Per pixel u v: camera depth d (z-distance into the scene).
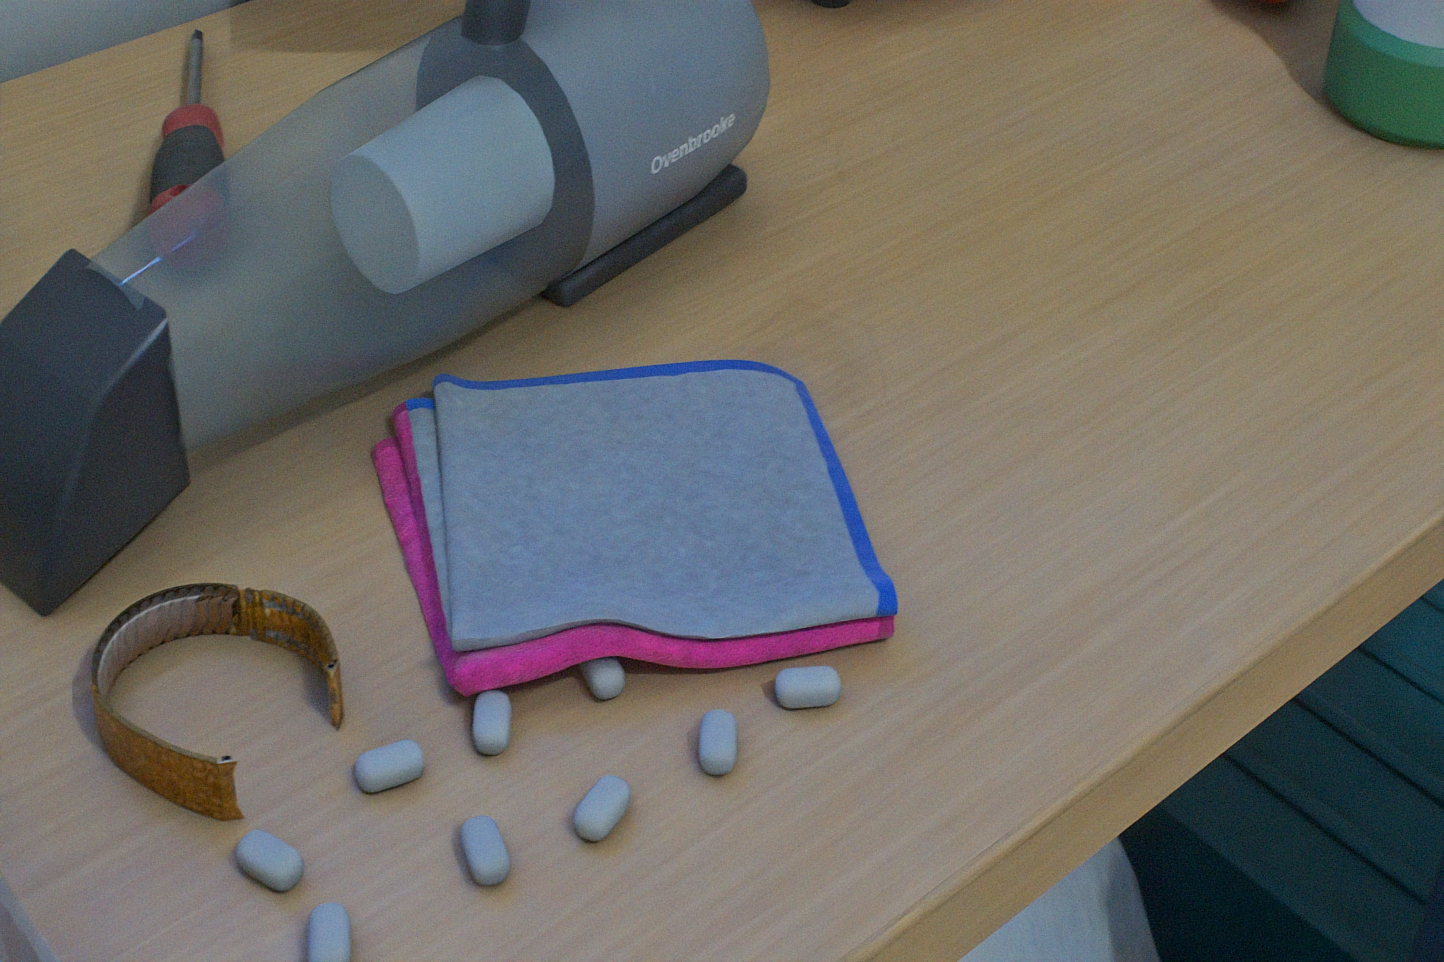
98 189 0.924
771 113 0.998
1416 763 1.598
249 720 0.677
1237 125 1.005
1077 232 0.925
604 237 0.843
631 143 0.829
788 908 0.625
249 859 0.620
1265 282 0.899
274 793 0.653
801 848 0.643
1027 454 0.800
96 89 0.994
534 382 0.803
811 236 0.915
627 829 0.646
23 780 0.653
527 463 0.762
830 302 0.875
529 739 0.675
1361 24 0.989
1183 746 0.706
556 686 0.694
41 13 1.020
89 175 0.933
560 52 0.814
